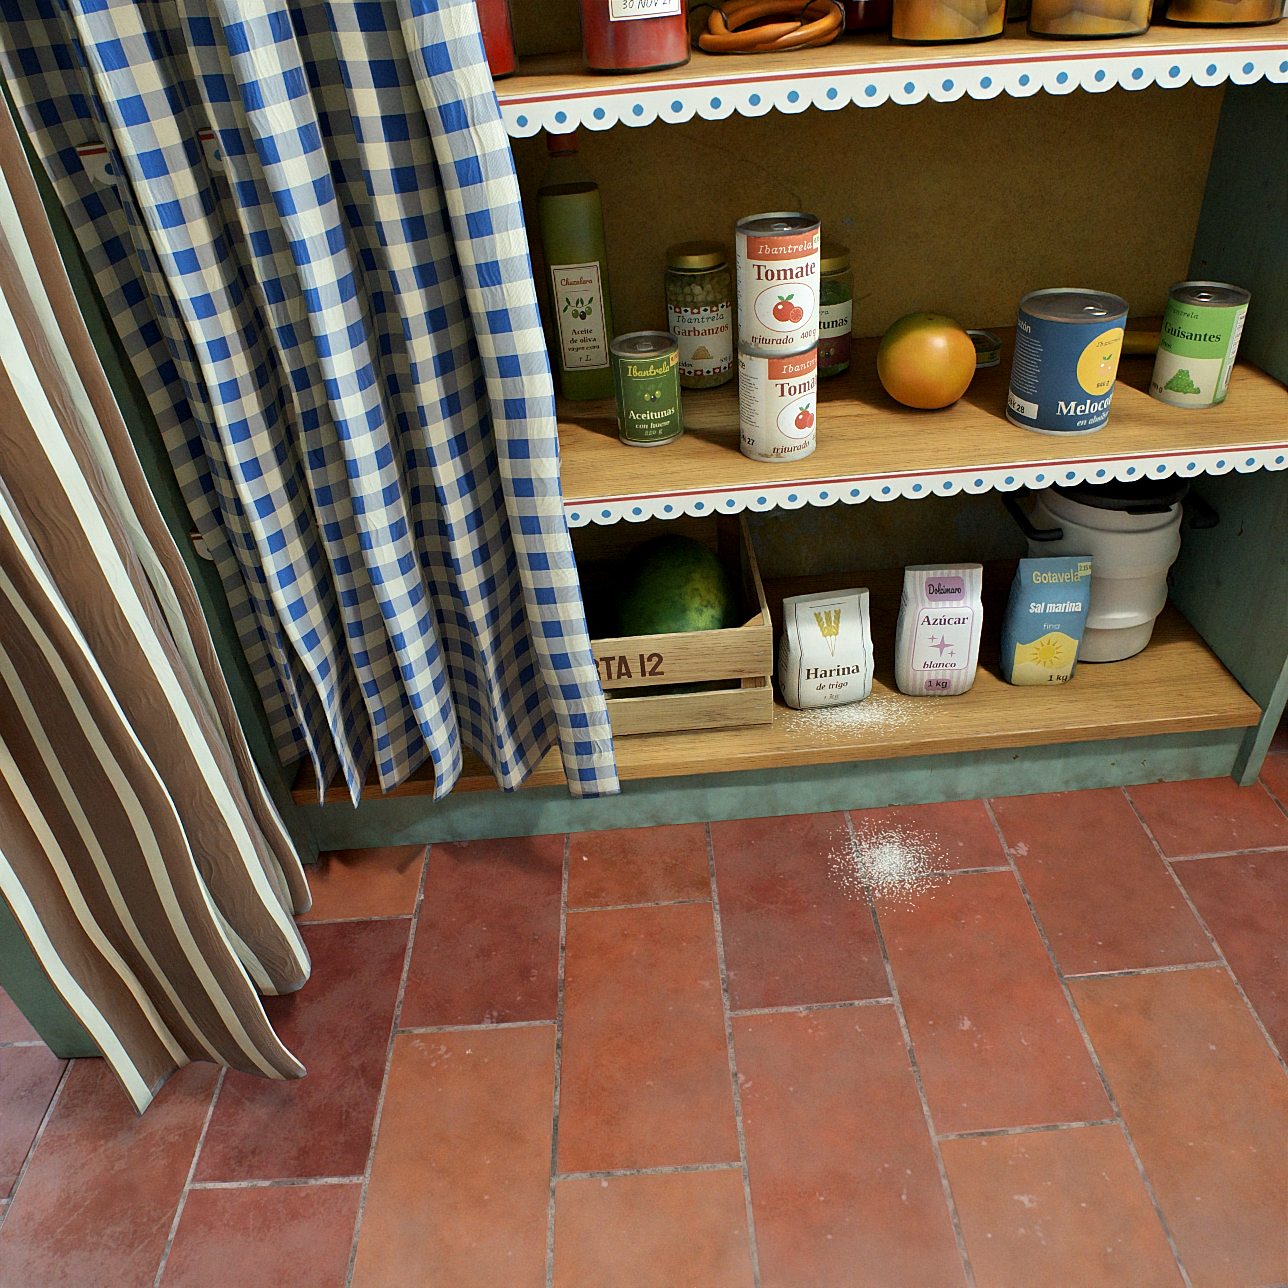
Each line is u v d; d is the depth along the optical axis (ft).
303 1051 3.323
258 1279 2.725
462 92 2.170
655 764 3.789
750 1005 3.341
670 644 3.623
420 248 2.466
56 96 2.401
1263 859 3.645
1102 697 3.878
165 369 2.824
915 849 3.840
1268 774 3.995
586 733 3.227
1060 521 3.811
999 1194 2.762
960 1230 2.696
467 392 2.756
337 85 2.410
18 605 1.987
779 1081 3.107
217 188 2.561
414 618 3.076
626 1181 2.886
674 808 3.999
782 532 4.664
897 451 3.202
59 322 2.261
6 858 2.347
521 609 3.341
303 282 2.417
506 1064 3.231
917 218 3.850
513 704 3.429
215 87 2.215
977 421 3.344
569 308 3.542
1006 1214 2.715
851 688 3.910
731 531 4.387
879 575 4.726
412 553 2.995
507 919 3.724
